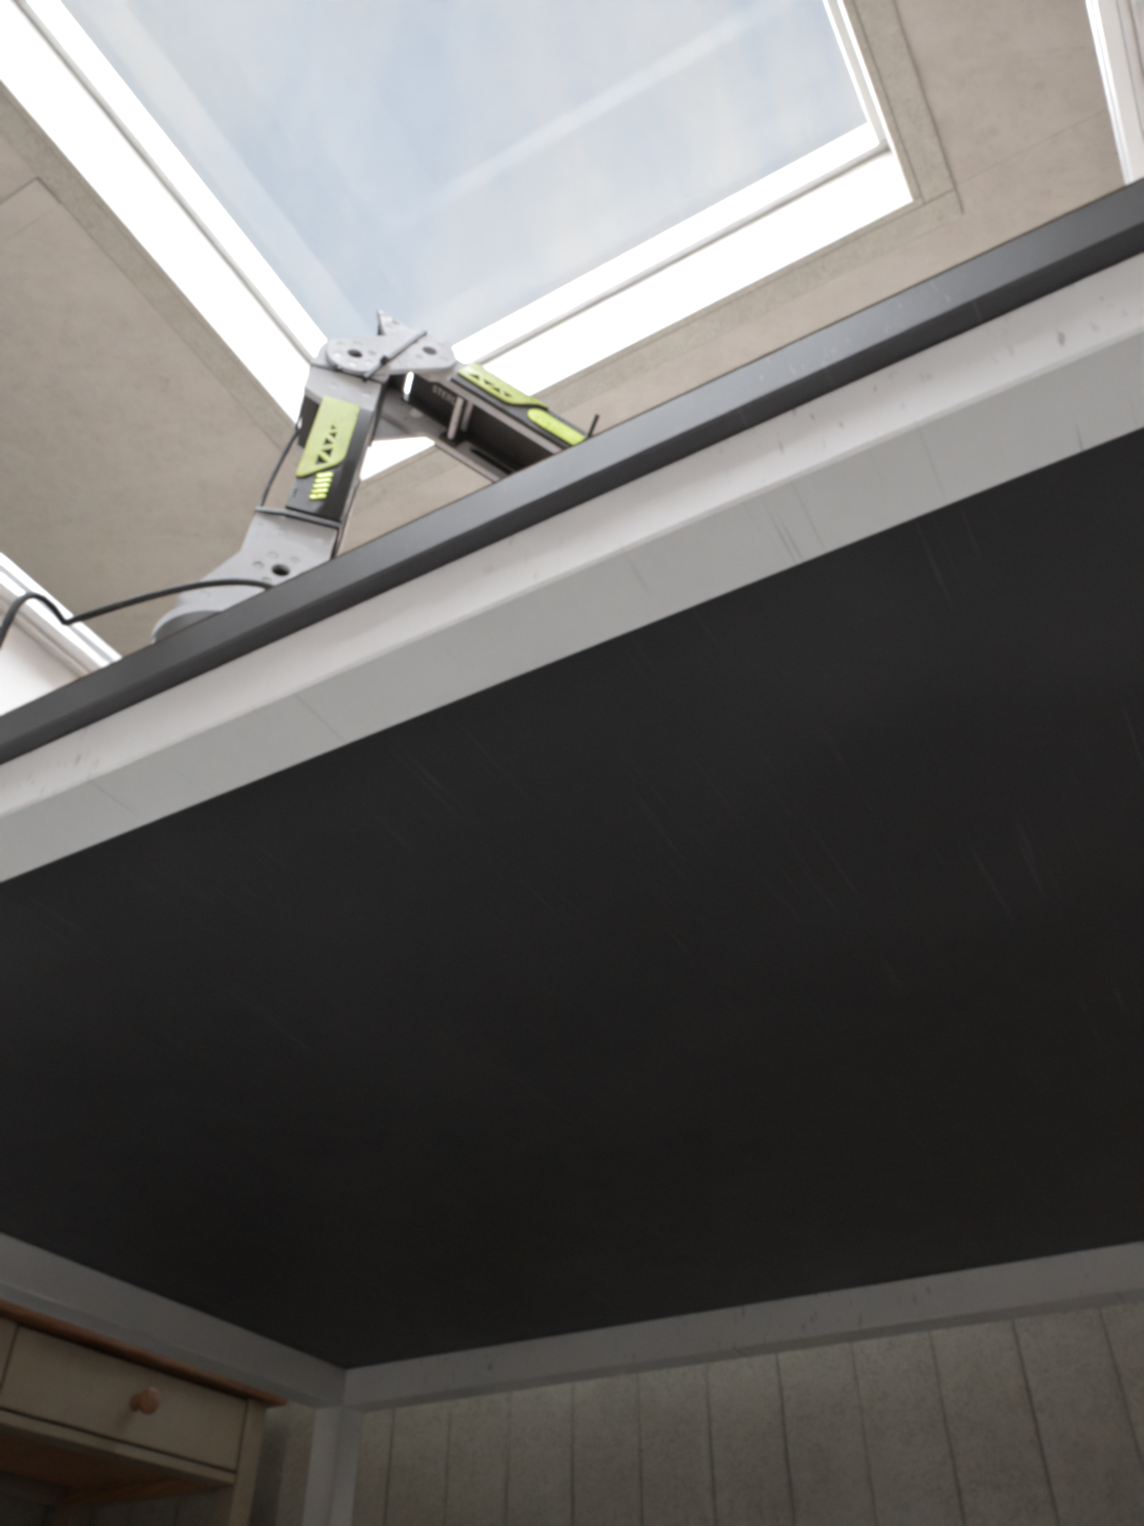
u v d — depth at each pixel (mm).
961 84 1667
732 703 618
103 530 2252
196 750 581
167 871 729
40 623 1530
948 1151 1036
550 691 611
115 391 2030
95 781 599
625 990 834
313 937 784
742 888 741
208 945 792
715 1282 1294
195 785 601
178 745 579
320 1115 986
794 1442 1409
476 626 520
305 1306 1360
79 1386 1478
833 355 477
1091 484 515
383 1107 974
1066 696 613
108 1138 1020
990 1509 1277
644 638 583
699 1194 1109
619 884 739
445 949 795
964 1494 1296
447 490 2182
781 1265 1253
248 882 738
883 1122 992
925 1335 1405
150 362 1990
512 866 725
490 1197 1116
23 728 643
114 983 829
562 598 508
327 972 817
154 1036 885
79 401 2045
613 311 2045
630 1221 1161
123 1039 889
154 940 787
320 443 855
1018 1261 1240
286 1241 1204
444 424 1008
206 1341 1367
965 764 653
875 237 1820
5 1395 1391
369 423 888
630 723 629
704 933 780
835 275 1865
